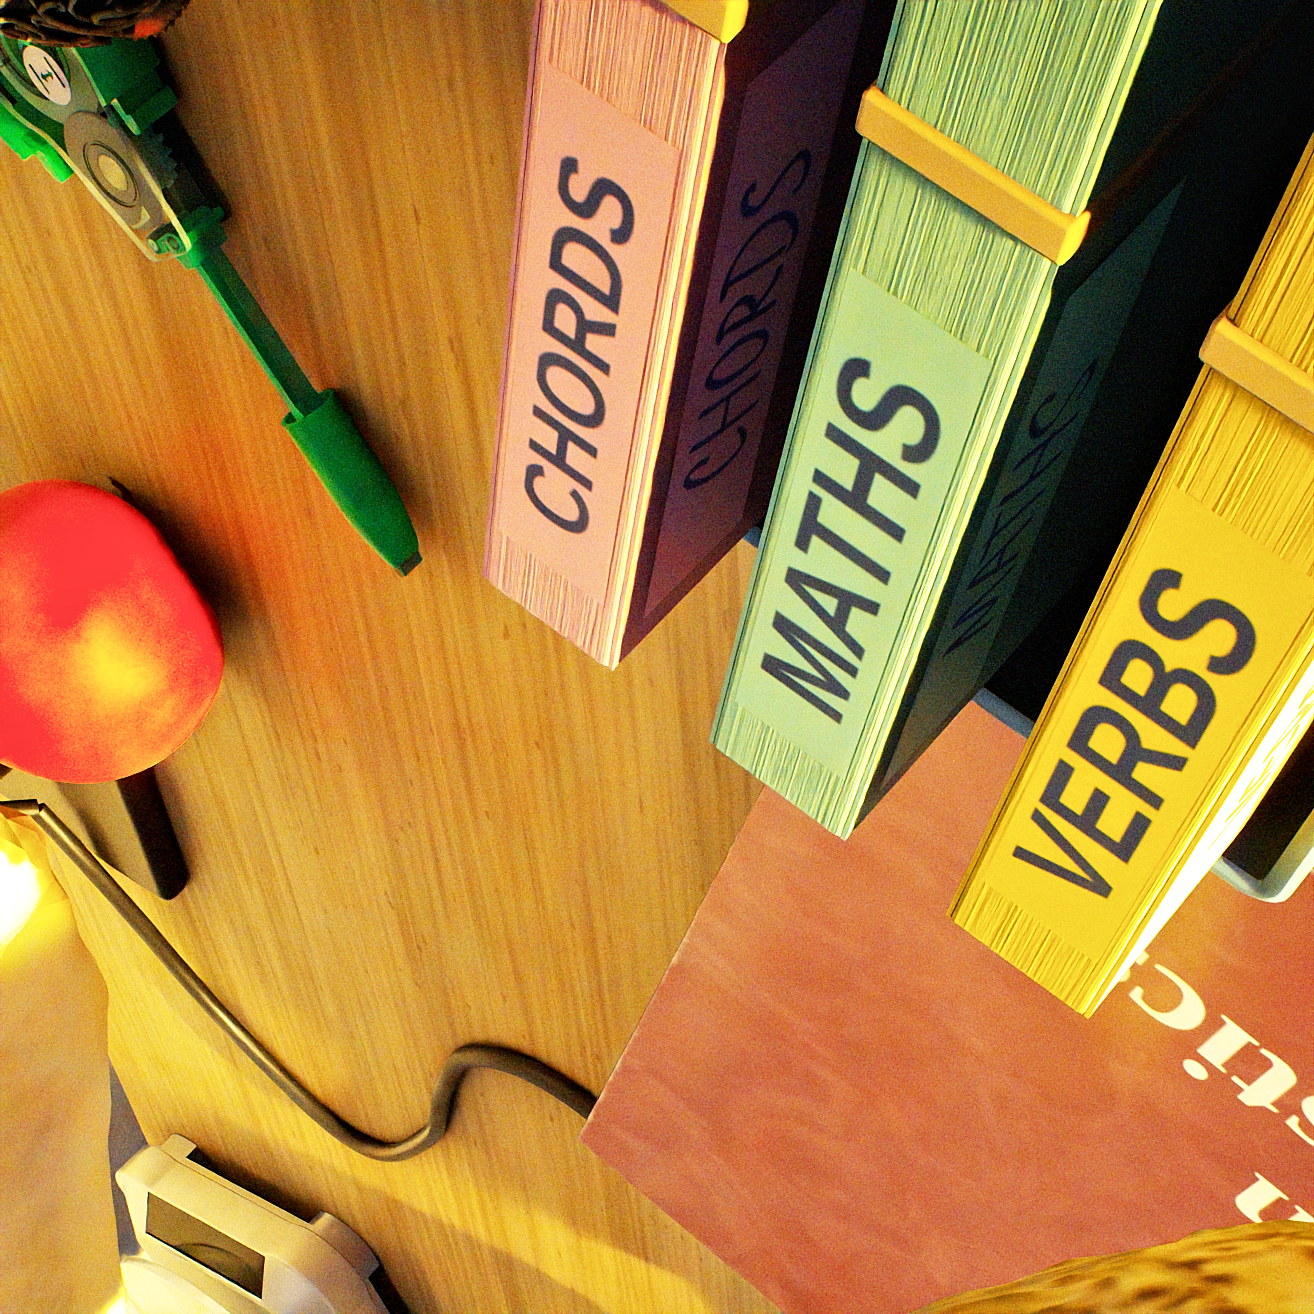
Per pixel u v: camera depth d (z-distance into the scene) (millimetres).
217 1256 765
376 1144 673
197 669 485
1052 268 179
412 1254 730
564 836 477
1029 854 232
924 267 187
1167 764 210
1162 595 195
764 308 226
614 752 442
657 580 251
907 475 205
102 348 457
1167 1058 342
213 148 388
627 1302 640
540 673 439
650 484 232
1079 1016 349
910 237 186
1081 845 226
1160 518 189
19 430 505
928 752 327
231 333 424
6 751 485
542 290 219
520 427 236
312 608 477
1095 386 213
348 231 380
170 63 379
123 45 371
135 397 463
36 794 626
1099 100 166
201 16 365
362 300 391
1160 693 204
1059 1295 63
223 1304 783
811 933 381
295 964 621
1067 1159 380
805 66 198
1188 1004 330
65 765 485
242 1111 737
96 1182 71
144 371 453
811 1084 418
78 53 370
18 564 469
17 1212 69
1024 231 177
